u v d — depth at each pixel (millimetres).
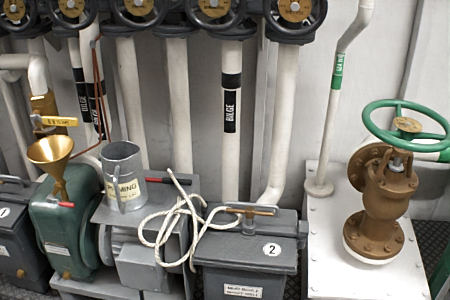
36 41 1160
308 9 756
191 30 1061
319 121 1536
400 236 1124
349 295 1088
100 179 1275
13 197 1168
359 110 1482
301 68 1420
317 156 1633
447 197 1658
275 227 1088
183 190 1093
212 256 1029
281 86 1140
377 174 1037
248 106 1543
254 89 1497
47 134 1083
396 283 1116
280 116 1196
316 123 1544
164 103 1587
